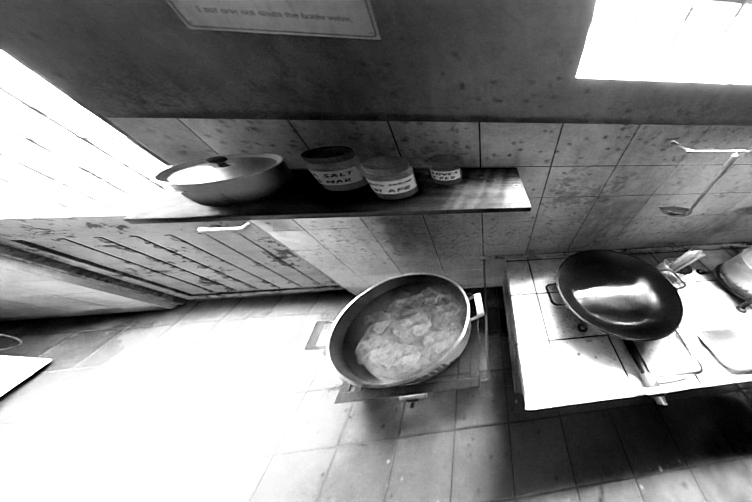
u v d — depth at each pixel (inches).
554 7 15.91
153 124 19.50
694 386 27.14
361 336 31.63
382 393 32.10
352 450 33.33
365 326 32.83
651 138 25.76
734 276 36.11
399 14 15.43
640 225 40.98
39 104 52.76
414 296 37.24
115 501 28.82
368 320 33.54
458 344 30.24
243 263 43.01
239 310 50.84
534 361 28.76
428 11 15.44
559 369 28.10
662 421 37.34
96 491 29.42
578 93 20.88
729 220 42.68
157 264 40.56
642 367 27.20
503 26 16.48
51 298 41.58
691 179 32.17
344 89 18.72
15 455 31.75
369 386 24.38
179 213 16.99
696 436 35.92
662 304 31.58
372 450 33.40
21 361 37.69
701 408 38.95
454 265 46.65
